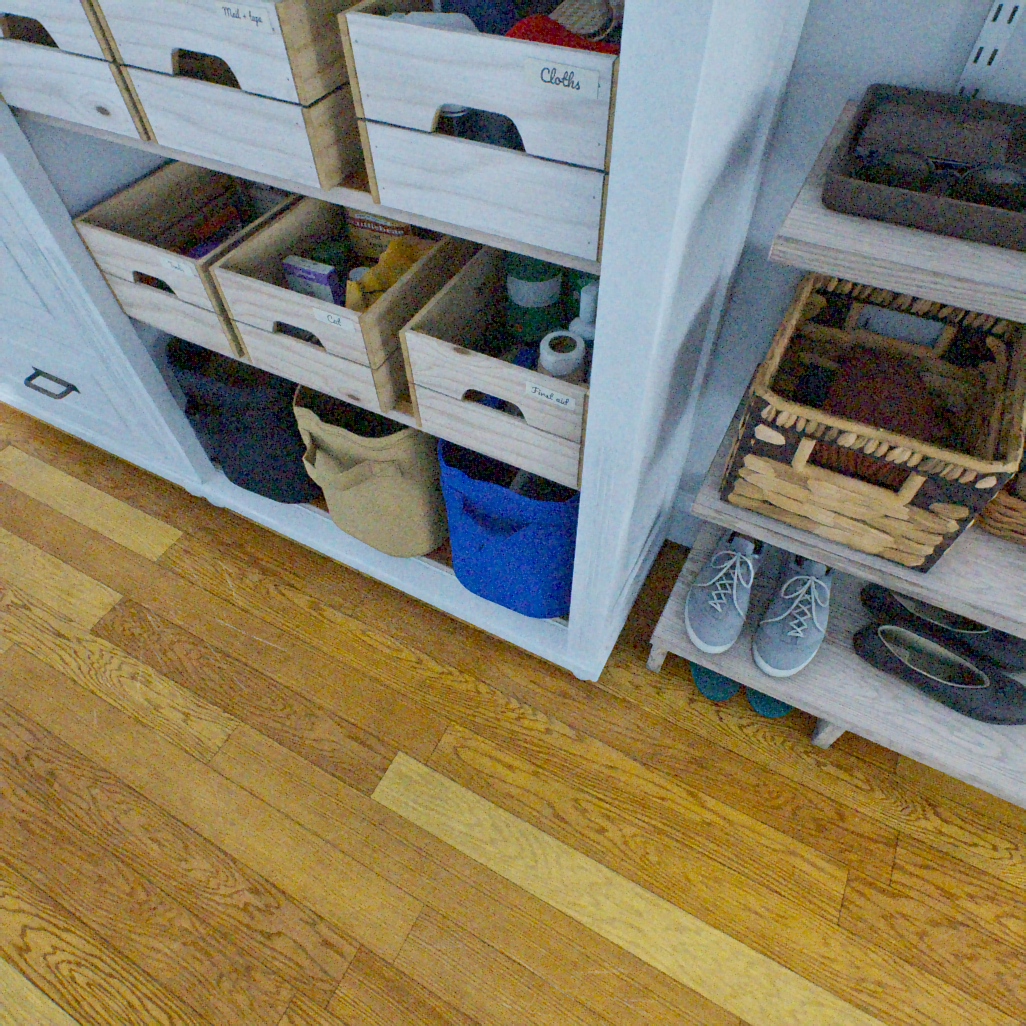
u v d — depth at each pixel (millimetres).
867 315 829
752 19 506
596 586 883
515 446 803
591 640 1005
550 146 512
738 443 734
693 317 753
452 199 590
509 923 946
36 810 1054
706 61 398
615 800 1042
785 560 1124
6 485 1469
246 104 623
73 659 1211
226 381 1184
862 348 815
